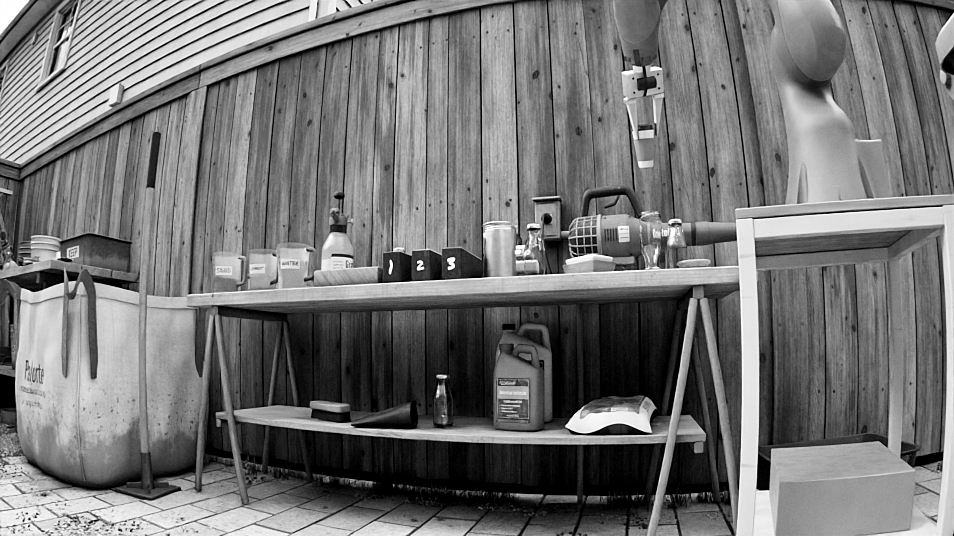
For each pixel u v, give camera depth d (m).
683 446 1.717
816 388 1.589
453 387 1.967
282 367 2.194
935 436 1.407
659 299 1.690
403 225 2.073
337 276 1.594
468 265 1.561
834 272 1.597
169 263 2.465
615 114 1.869
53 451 1.451
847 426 1.539
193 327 2.081
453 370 1.972
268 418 1.681
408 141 2.097
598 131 1.884
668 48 1.828
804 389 1.588
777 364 1.625
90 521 1.174
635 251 1.653
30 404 1.495
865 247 1.038
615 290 1.401
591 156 1.886
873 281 1.545
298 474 2.089
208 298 1.739
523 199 1.945
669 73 1.822
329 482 2.022
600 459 1.819
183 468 1.927
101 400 1.542
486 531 1.527
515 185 1.958
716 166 1.753
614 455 1.783
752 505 0.783
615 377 1.804
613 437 1.351
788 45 0.925
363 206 2.132
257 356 2.237
